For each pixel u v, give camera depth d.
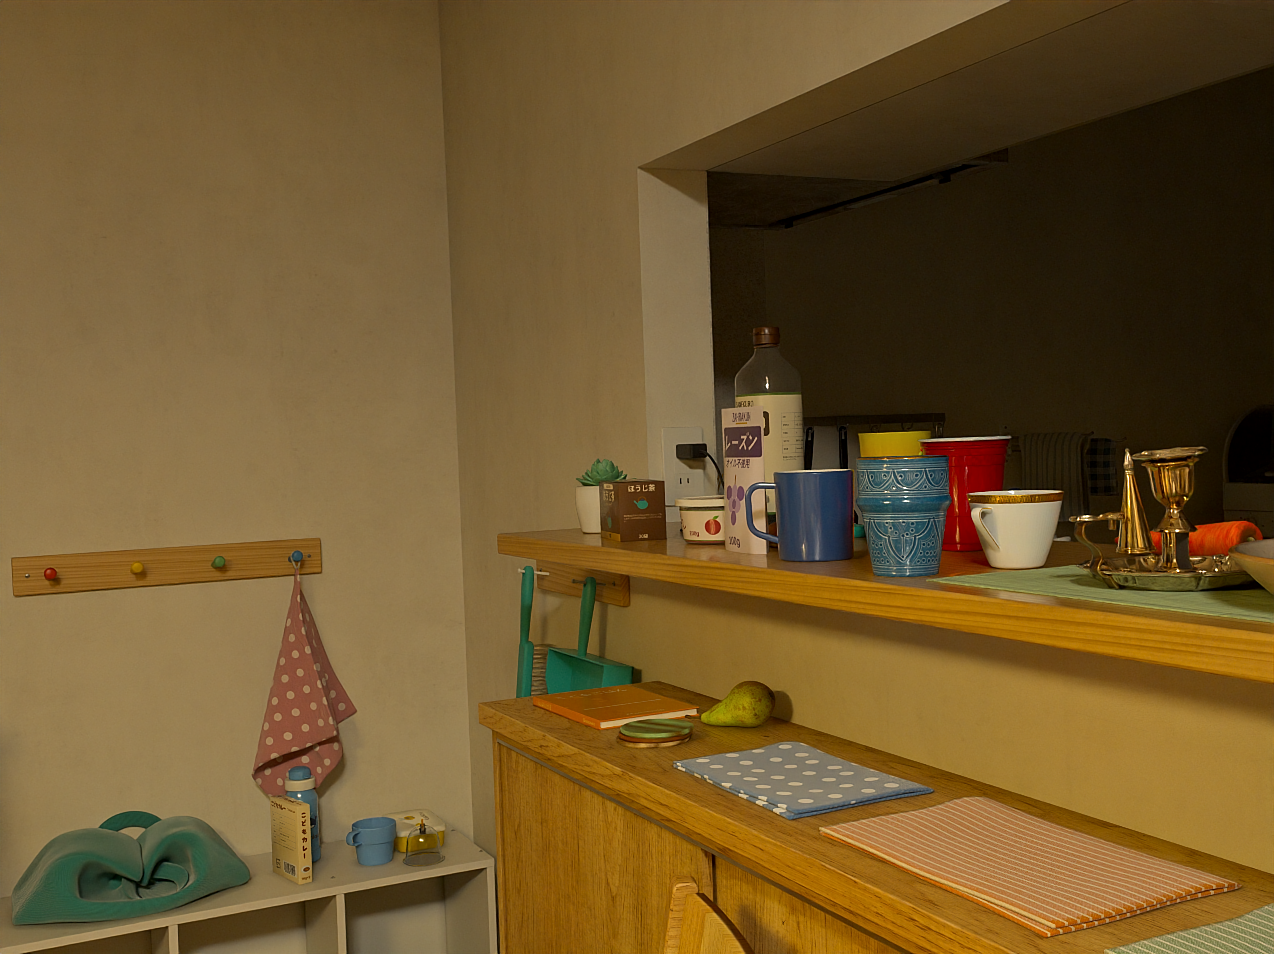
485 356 2.739
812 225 3.299
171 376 2.668
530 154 2.477
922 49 1.512
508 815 1.952
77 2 2.591
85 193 2.599
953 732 1.482
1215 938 0.973
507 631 2.700
